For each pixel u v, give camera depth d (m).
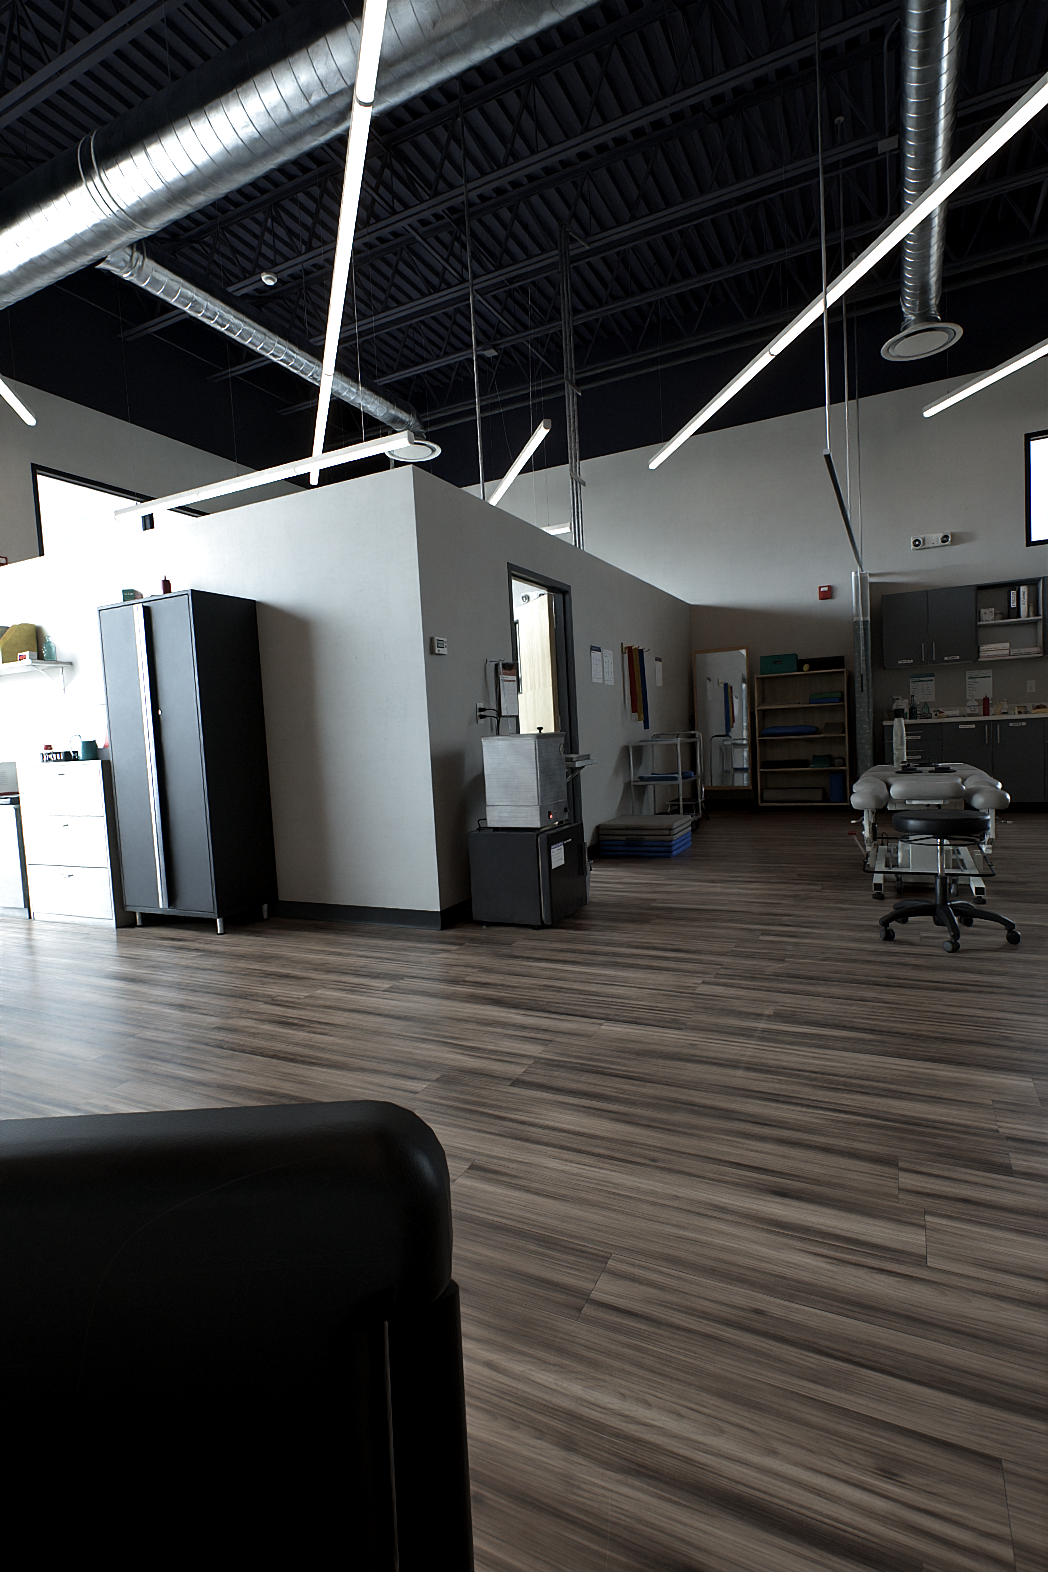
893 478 7.691
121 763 4.256
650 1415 1.103
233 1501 0.291
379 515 3.880
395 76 3.368
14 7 4.513
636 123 4.980
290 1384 0.295
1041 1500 0.956
